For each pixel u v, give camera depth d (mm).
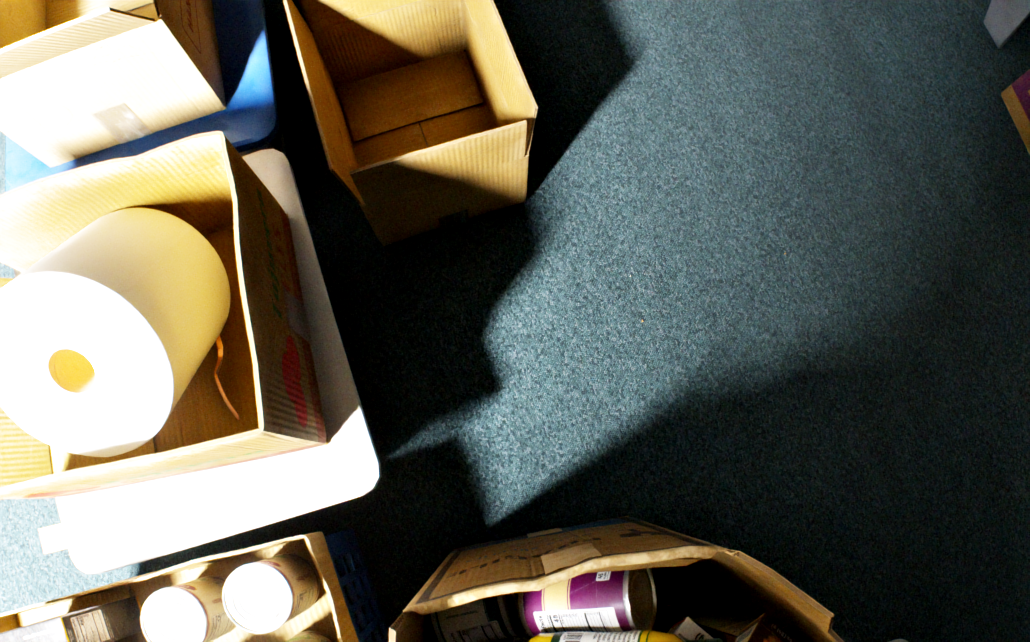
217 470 813
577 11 1299
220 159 703
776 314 1184
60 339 590
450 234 1200
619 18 1298
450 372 1152
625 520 1012
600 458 1129
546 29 1289
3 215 671
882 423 1149
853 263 1207
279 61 1265
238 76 925
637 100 1261
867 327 1183
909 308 1192
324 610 802
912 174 1247
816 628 609
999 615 1082
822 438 1142
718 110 1261
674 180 1230
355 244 1193
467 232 1201
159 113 866
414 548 1094
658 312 1180
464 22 1160
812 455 1136
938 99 1284
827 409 1152
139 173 687
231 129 904
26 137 806
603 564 586
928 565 1100
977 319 1191
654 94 1264
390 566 1087
